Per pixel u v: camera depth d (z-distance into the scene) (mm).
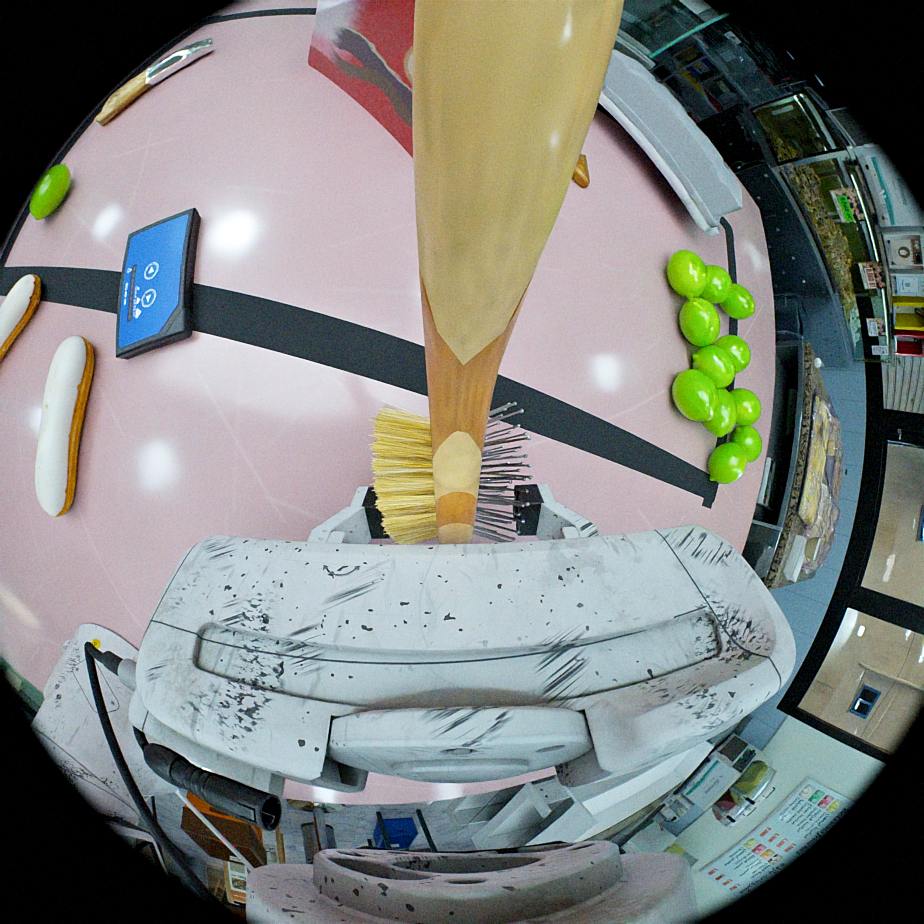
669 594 79
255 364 180
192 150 115
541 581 87
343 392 205
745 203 412
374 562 92
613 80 174
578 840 703
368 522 135
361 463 215
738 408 337
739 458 321
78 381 106
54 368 85
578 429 276
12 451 77
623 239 275
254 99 121
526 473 262
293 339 188
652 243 292
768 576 752
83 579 127
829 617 1127
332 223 182
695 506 367
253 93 117
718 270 283
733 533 435
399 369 216
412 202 200
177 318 141
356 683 61
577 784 55
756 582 72
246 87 110
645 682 57
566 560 94
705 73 1793
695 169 222
